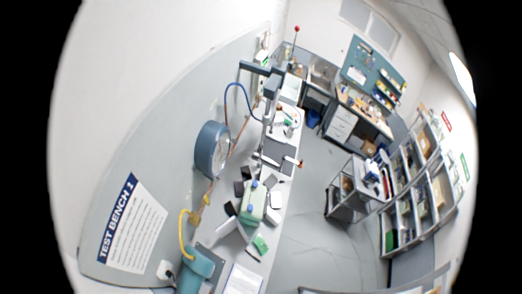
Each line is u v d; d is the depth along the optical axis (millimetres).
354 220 1806
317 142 2740
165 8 259
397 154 2139
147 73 308
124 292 197
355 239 1788
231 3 581
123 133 272
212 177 728
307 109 3136
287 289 1403
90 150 143
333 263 1596
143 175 345
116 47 154
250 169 1164
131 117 293
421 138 1196
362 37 1652
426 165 988
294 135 1436
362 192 1287
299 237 1774
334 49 2071
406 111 1845
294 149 1335
